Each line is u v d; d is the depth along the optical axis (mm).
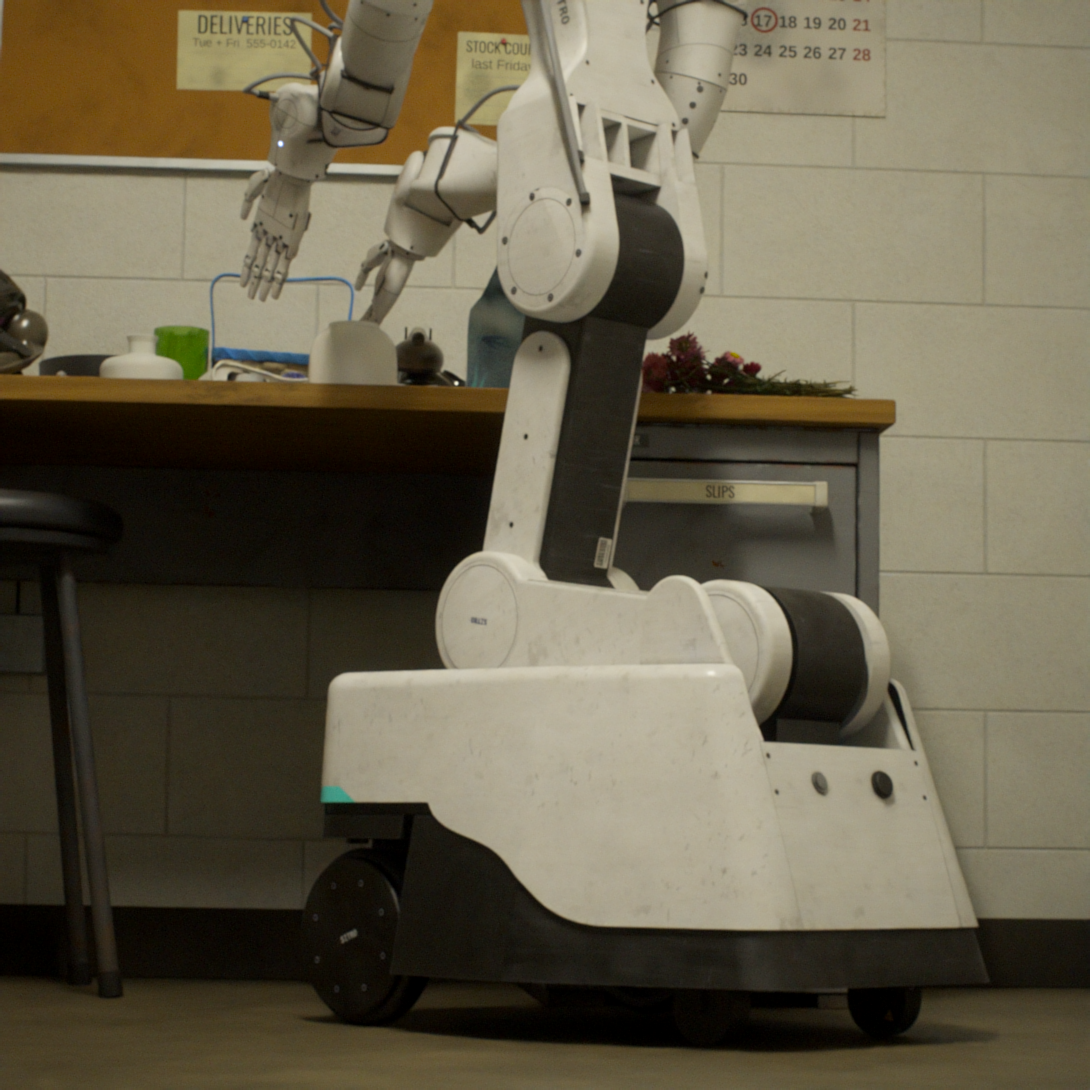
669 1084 2285
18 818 4009
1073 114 4249
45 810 4014
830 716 2902
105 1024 2926
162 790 4030
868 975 2754
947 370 4191
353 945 2990
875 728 2966
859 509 3523
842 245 4198
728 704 2770
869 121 4222
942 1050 2732
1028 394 4197
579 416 3121
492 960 2787
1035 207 4229
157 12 4131
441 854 2880
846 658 2887
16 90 4101
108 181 4118
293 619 4072
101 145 4103
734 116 4205
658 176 3184
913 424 4178
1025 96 4246
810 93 4215
